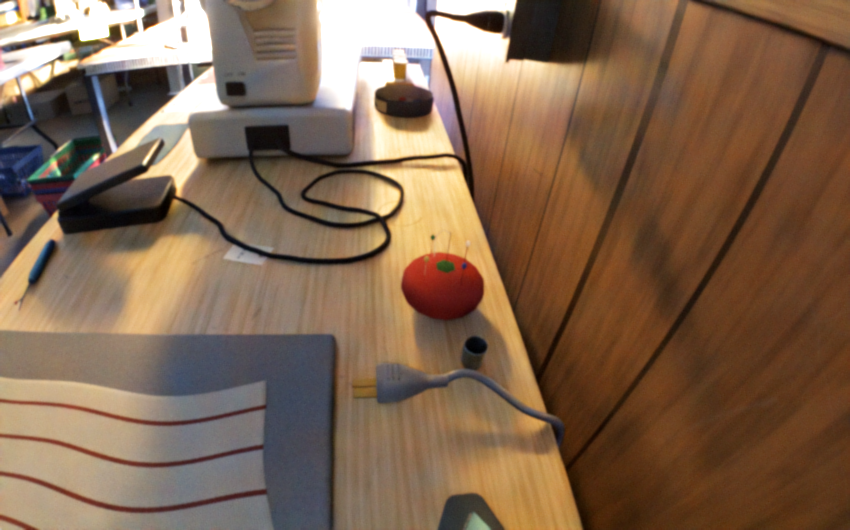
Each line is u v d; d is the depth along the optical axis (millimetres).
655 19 217
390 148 601
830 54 112
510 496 243
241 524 200
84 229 391
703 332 199
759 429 157
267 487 220
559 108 363
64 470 198
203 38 1409
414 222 459
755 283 164
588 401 322
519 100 463
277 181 503
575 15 315
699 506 189
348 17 1976
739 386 172
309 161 550
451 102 852
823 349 127
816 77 121
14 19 2548
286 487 222
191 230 414
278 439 244
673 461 215
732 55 164
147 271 360
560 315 377
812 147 129
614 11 259
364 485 241
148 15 5018
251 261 385
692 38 189
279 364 287
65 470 198
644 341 252
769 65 143
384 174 538
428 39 1584
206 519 198
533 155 431
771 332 154
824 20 109
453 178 546
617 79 267
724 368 182
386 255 412
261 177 490
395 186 516
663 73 218
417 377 279
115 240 390
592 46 295
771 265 155
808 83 125
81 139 1636
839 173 118
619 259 281
